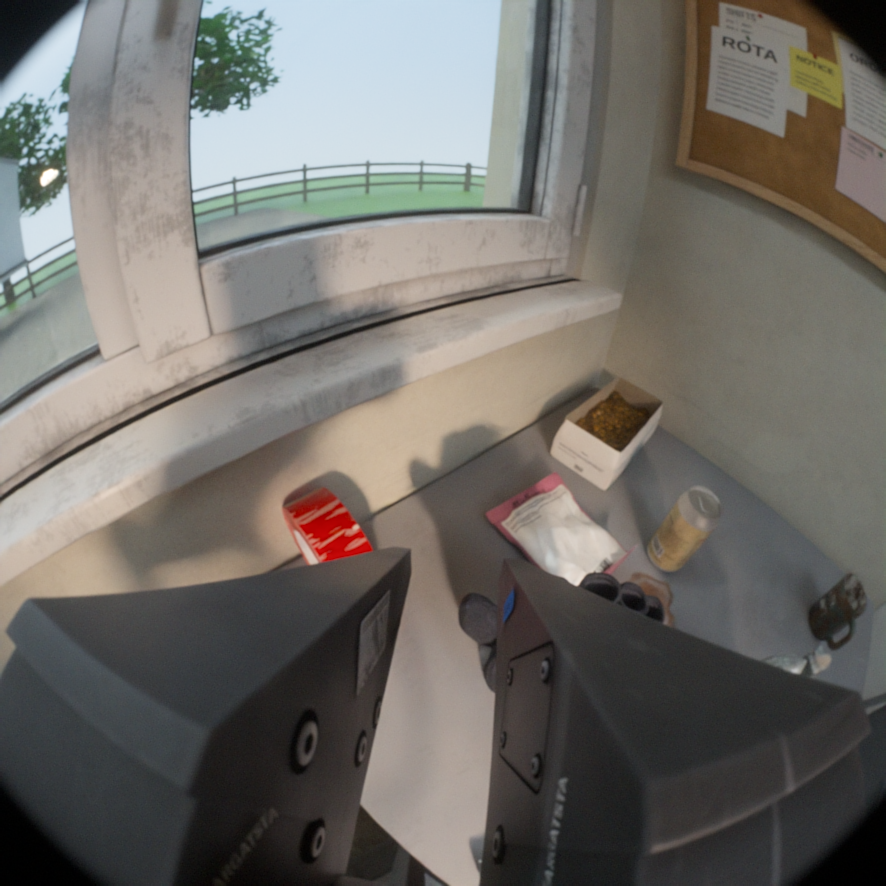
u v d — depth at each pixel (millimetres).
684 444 673
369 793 241
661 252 584
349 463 439
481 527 508
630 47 294
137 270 183
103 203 144
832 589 325
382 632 66
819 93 143
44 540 147
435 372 351
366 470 467
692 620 393
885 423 310
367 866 382
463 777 263
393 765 269
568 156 387
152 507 279
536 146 390
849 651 278
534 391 646
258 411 253
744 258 457
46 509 155
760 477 578
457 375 485
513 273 486
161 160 148
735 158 361
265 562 426
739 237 446
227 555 376
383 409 430
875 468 343
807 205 300
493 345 386
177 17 69
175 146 148
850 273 293
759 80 222
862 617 316
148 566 300
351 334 347
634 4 226
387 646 74
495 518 500
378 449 461
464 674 354
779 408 506
